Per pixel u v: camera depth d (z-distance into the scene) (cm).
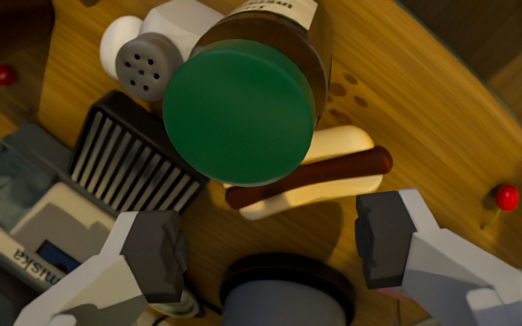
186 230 42.0
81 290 6.3
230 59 13.1
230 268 43.0
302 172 29.2
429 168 30.7
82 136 31.5
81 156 32.4
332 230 37.2
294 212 36.8
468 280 5.7
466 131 28.0
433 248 6.4
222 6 26.6
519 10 94.1
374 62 26.7
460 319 5.3
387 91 27.7
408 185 32.2
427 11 102.0
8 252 18.8
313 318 35.5
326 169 28.2
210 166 16.1
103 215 35.5
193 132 15.2
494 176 29.7
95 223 34.3
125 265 7.2
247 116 14.1
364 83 27.8
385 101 28.2
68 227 32.1
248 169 15.7
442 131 28.5
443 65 25.6
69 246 31.0
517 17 95.5
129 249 7.3
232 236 40.9
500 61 104.4
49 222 31.1
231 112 14.2
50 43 31.4
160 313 56.1
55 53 31.9
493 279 5.3
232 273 41.4
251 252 41.8
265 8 17.2
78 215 33.6
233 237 40.9
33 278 18.9
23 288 14.5
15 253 19.0
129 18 26.0
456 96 26.6
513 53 101.9
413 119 28.5
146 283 7.7
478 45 103.6
